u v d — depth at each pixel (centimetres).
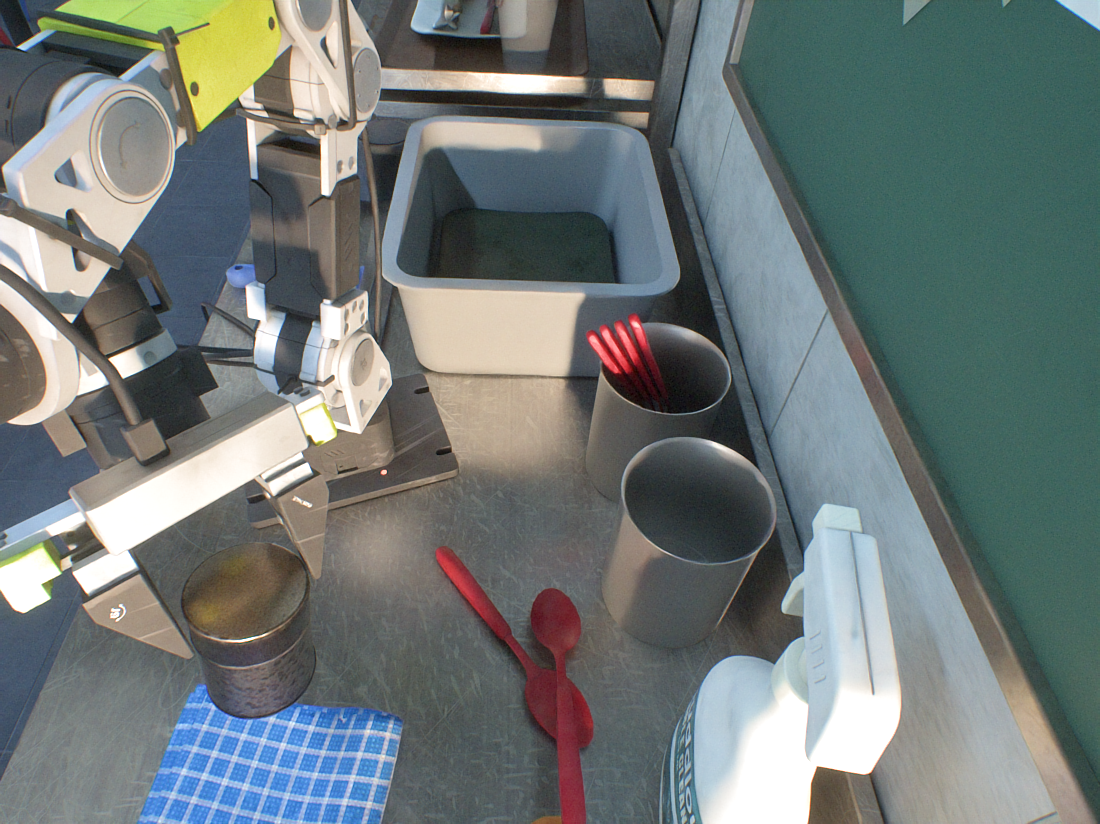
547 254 83.2
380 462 61.8
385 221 87.9
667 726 49.7
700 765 36.7
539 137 82.6
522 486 63.0
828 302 41.9
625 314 64.9
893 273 36.4
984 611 27.9
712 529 56.1
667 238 67.5
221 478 30.0
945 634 33.9
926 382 33.4
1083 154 24.6
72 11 30.6
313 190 45.2
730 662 39.1
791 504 52.1
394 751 46.7
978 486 29.6
